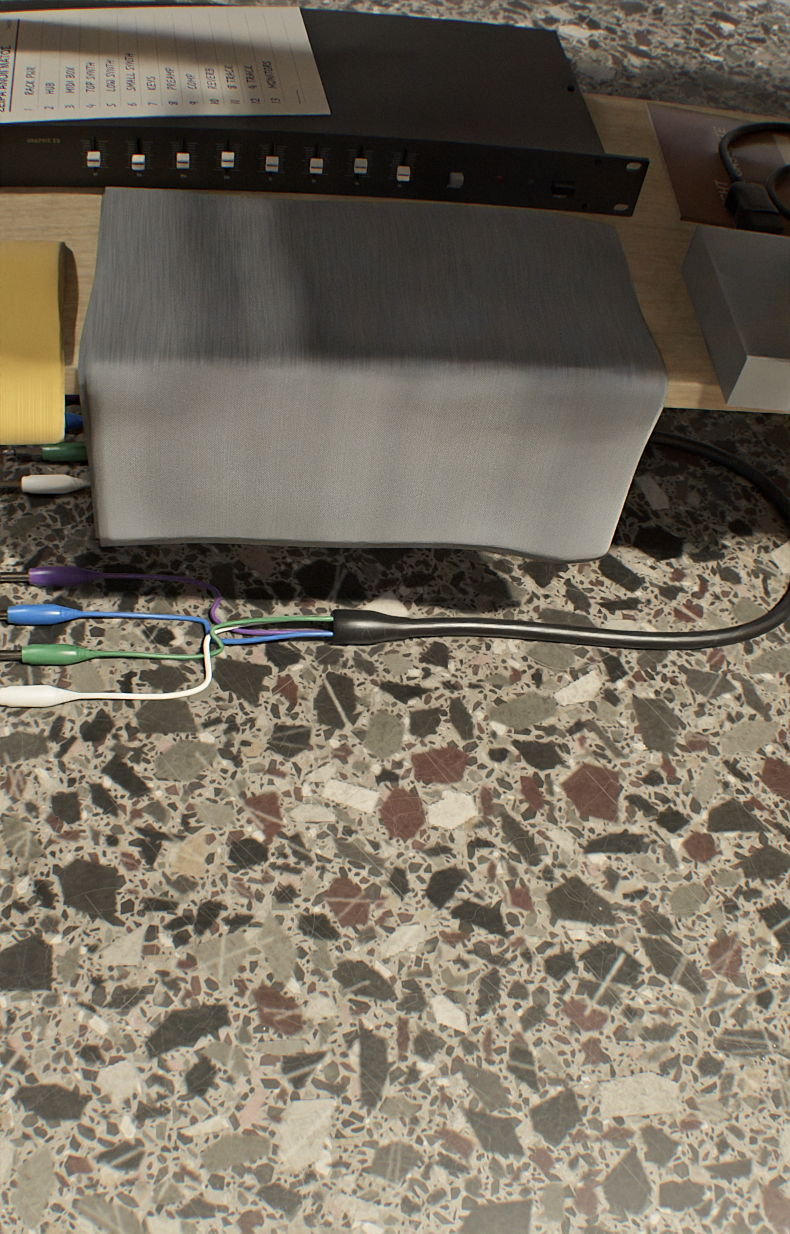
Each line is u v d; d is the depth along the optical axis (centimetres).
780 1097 65.5
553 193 70.7
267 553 83.9
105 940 66.0
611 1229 60.0
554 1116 63.5
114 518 67.1
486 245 65.8
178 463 63.9
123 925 66.7
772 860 74.9
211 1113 61.1
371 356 60.6
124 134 65.0
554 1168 61.7
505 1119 63.1
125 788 71.8
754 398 63.3
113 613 78.2
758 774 78.7
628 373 63.1
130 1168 58.7
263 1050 63.6
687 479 94.2
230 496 66.3
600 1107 64.1
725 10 151.6
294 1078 62.9
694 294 68.3
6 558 80.5
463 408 63.0
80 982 64.3
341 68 71.9
